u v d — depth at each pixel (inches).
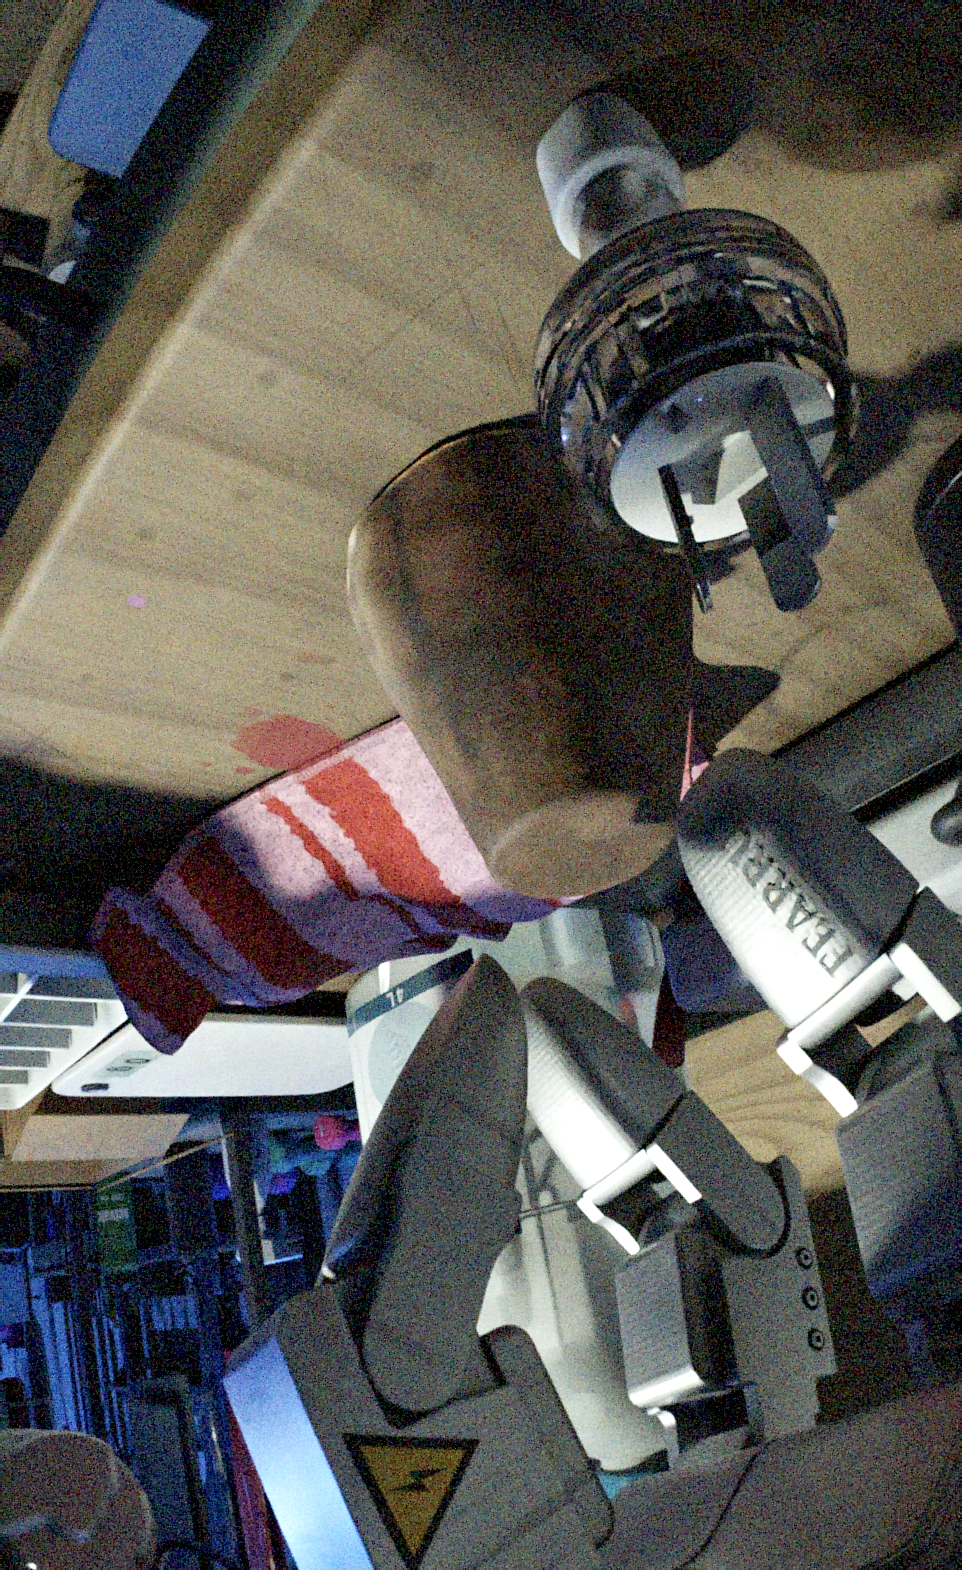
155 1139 40.45
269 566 8.54
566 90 5.17
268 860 12.69
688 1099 6.20
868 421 8.34
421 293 6.34
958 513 8.64
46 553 7.71
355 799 12.33
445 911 13.80
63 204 27.62
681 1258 5.63
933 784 12.89
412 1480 3.08
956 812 11.27
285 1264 128.98
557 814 6.98
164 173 8.69
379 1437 3.13
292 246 5.78
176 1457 53.54
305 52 5.36
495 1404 3.40
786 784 4.87
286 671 10.04
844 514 9.56
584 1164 6.27
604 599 7.22
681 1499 4.44
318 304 6.23
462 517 7.40
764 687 12.62
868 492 9.30
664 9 4.76
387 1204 3.84
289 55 5.56
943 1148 4.03
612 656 7.12
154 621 8.82
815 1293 5.71
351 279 6.11
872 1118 4.49
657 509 4.73
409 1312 3.47
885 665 12.77
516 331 6.81
